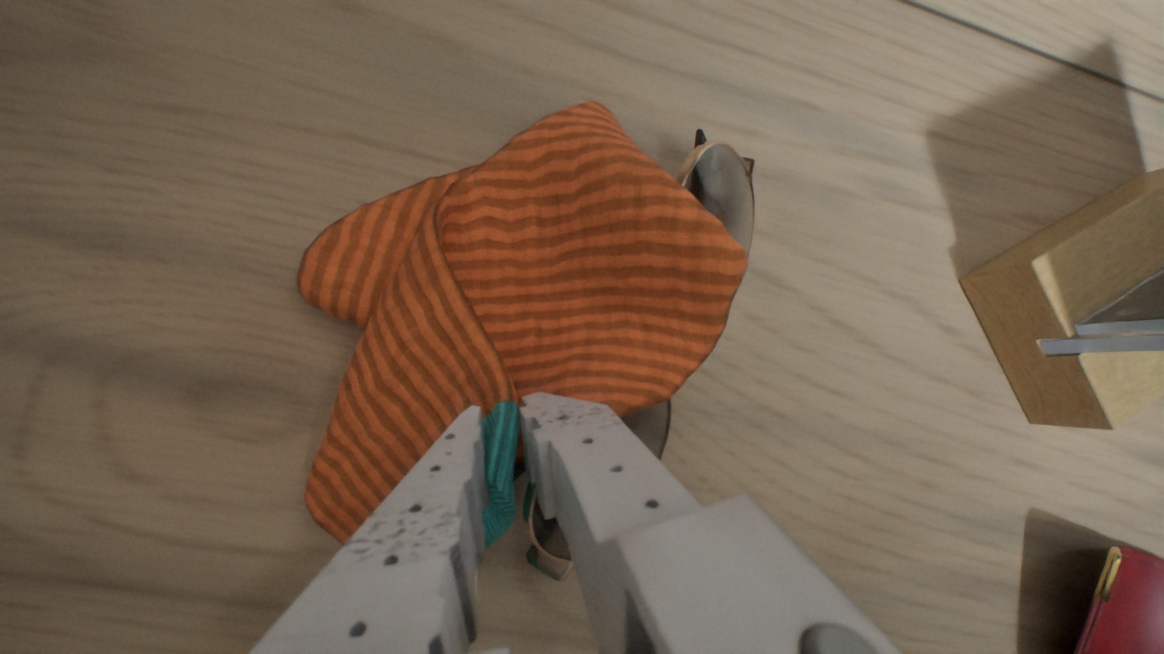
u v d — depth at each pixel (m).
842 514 0.167
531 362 0.132
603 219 0.123
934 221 0.185
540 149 0.135
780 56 0.178
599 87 0.164
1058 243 0.164
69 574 0.124
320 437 0.138
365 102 0.149
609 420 0.094
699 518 0.055
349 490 0.126
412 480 0.081
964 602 0.172
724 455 0.160
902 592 0.168
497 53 0.158
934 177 0.187
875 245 0.179
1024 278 0.163
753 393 0.164
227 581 0.131
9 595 0.122
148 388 0.131
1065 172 0.199
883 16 0.189
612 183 0.122
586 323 0.132
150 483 0.129
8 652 0.120
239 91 0.142
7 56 0.132
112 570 0.126
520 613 0.144
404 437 0.121
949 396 0.179
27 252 0.129
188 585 0.129
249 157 0.141
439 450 0.089
